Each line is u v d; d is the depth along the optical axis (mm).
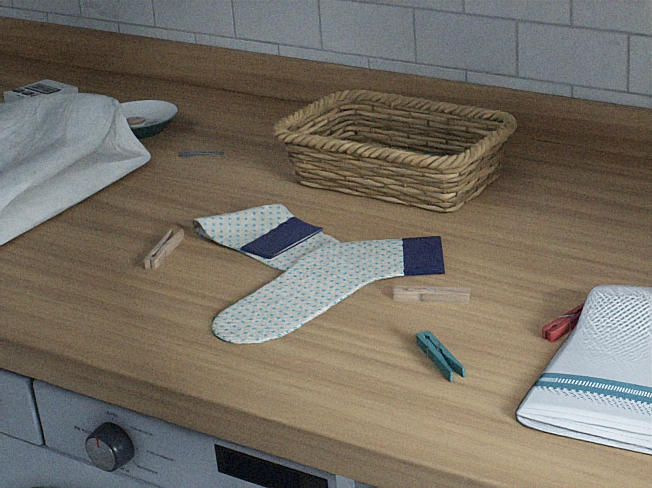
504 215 1249
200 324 1027
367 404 913
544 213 1254
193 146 1435
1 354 1014
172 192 1301
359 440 868
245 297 1067
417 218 1240
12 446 1128
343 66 1549
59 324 1023
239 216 1203
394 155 1223
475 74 1480
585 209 1264
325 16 1545
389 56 1525
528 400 907
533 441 869
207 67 1639
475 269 1131
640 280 1111
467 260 1149
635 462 845
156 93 1628
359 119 1414
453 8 1460
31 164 1209
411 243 1175
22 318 1032
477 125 1352
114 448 1019
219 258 1149
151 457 1033
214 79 1641
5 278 1104
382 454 857
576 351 972
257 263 1139
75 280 1102
